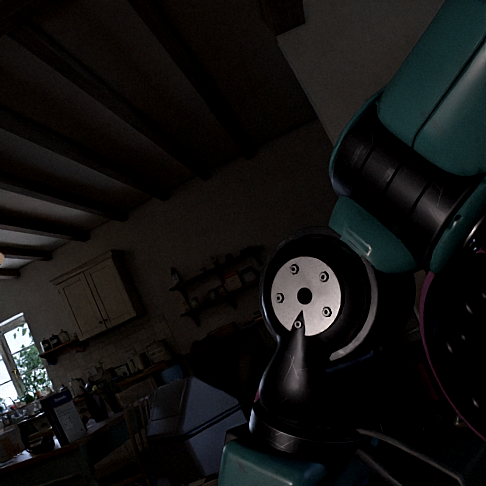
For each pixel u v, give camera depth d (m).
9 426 6.089
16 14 1.941
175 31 3.004
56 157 3.915
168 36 2.843
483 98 0.197
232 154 5.884
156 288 6.033
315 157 5.843
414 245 0.244
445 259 0.242
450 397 0.568
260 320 5.305
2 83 2.666
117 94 3.437
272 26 3.063
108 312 5.788
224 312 5.898
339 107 3.079
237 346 5.853
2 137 3.221
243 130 5.274
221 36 3.296
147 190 5.414
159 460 2.548
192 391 2.456
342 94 3.080
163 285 6.022
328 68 3.102
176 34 3.042
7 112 2.903
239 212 5.937
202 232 5.988
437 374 0.578
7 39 2.334
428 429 0.553
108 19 2.592
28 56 2.559
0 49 2.379
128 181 4.891
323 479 0.264
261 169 5.927
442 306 0.532
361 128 0.250
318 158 5.837
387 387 0.559
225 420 2.498
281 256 0.278
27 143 3.473
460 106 0.204
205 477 1.009
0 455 5.605
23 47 2.463
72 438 2.697
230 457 0.275
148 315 6.029
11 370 6.446
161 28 2.732
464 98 0.202
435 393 0.580
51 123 3.379
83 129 3.692
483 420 0.524
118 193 5.417
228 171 5.983
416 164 0.234
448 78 0.204
